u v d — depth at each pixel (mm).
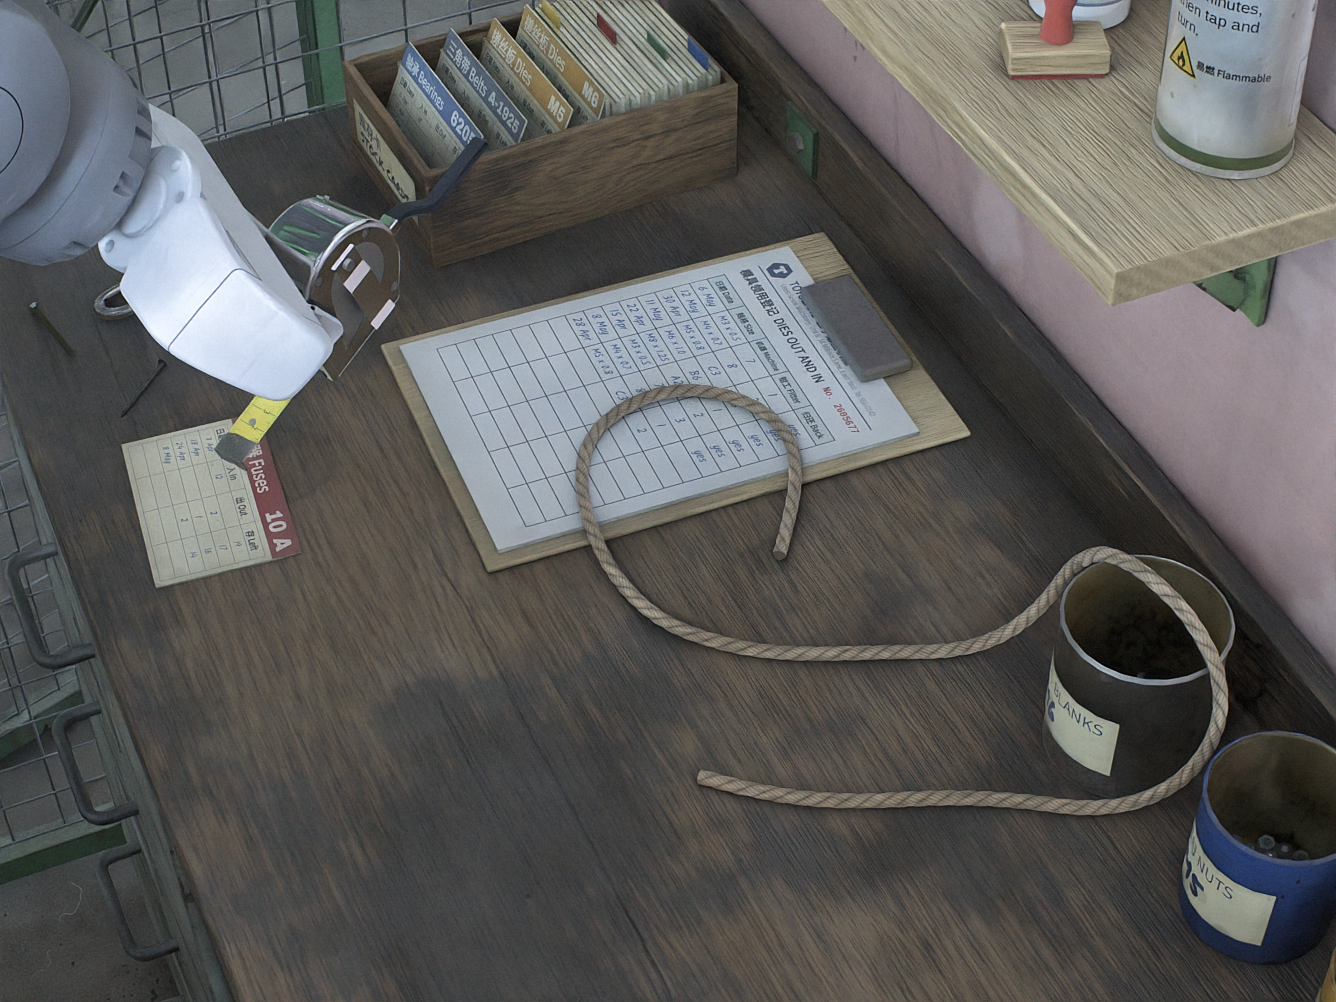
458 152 1479
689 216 1533
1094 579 1179
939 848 1165
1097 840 1167
